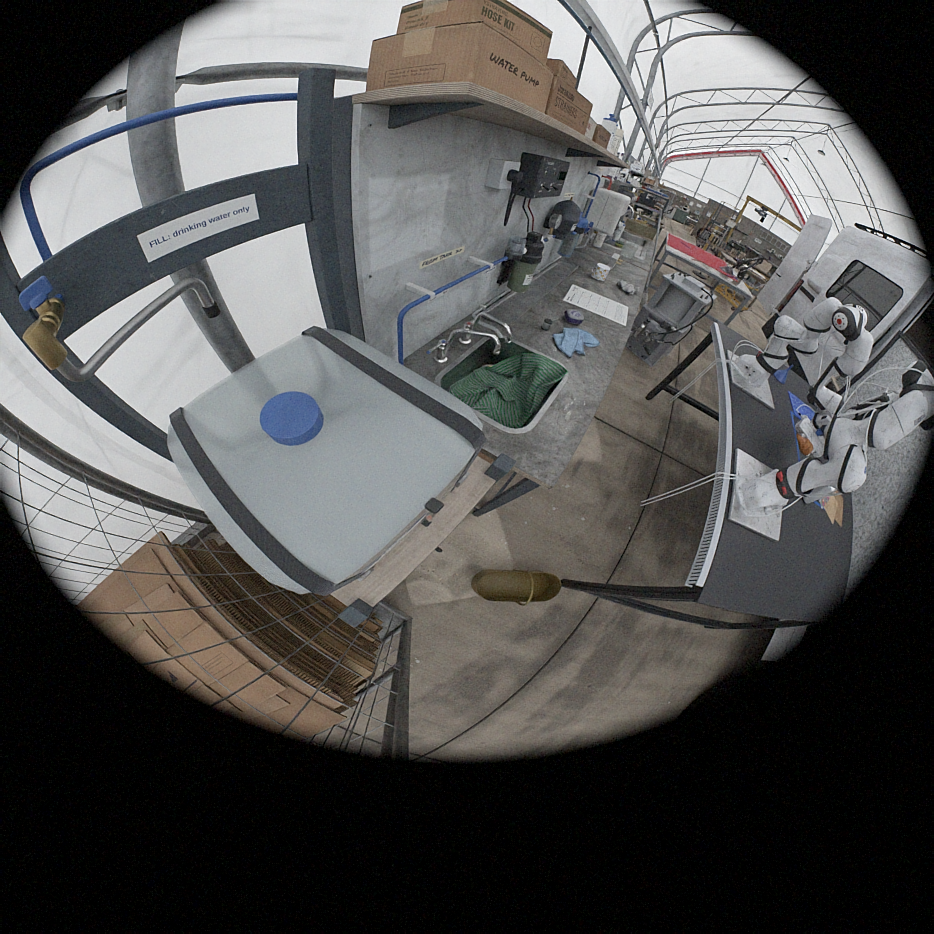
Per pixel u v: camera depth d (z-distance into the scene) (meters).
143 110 0.092
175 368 0.605
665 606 0.799
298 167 0.272
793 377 1.053
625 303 1.265
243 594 0.365
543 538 1.183
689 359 1.562
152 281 0.208
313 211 0.337
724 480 0.585
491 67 0.196
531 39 0.191
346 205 0.398
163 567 0.254
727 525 0.470
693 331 2.881
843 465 0.244
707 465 1.529
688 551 1.057
